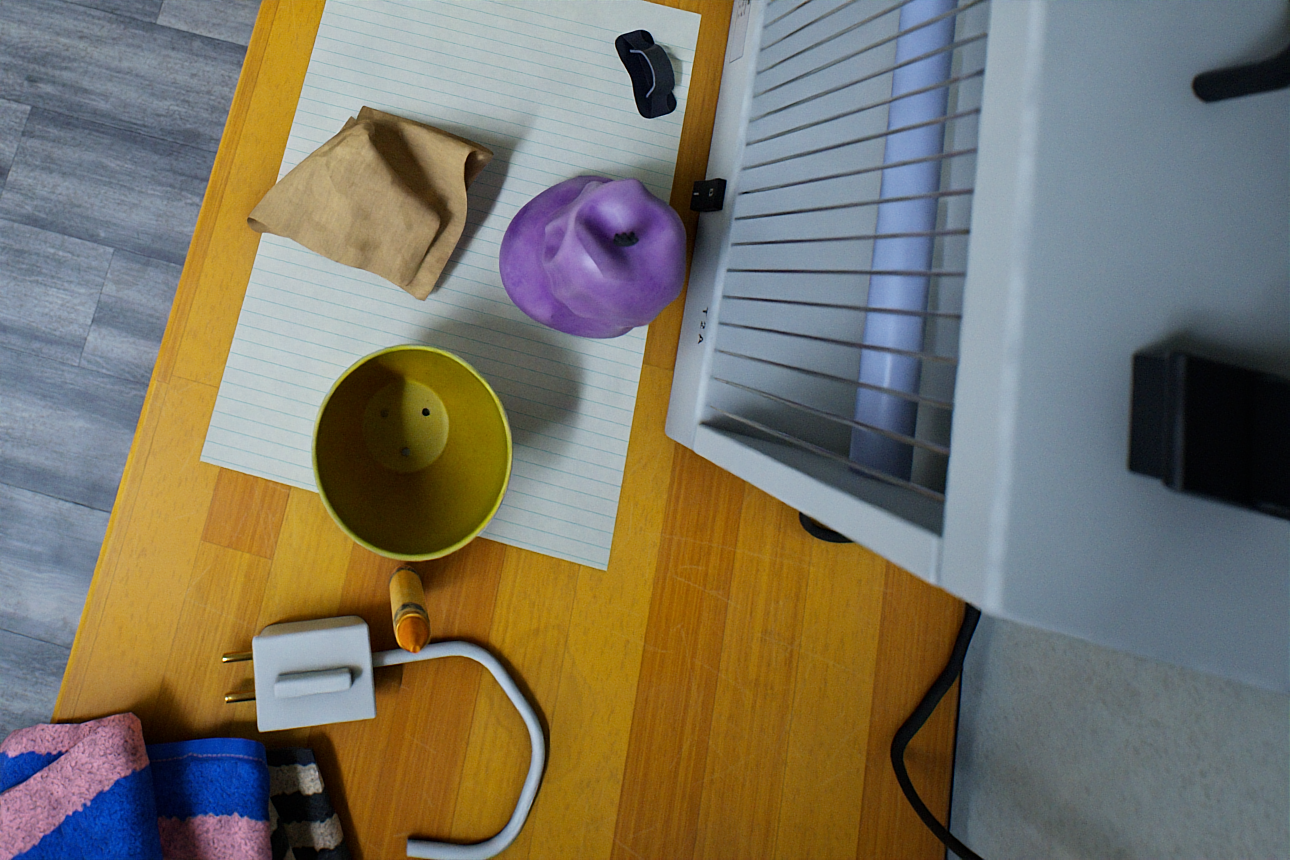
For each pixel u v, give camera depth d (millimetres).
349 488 453
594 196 425
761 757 461
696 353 477
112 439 1330
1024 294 259
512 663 469
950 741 463
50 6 1487
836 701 467
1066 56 276
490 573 479
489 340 507
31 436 1330
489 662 462
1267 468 226
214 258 517
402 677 467
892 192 425
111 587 476
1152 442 242
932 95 429
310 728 461
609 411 499
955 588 254
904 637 474
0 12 1484
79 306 1375
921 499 359
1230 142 270
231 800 427
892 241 417
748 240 478
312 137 533
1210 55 276
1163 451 236
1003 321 261
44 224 1403
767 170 487
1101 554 243
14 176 1420
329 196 493
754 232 479
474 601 476
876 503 305
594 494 488
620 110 539
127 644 470
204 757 444
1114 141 269
